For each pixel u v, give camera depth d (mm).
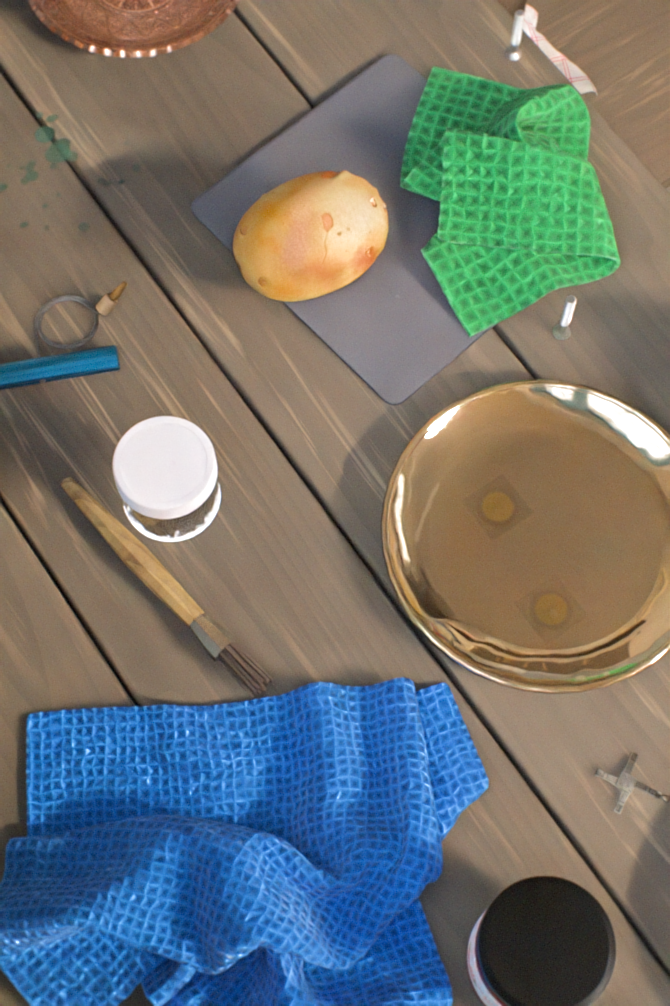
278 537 891
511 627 871
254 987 789
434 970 796
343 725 835
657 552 889
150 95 1000
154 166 981
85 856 806
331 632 871
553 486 902
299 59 1013
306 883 785
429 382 929
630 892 821
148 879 782
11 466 904
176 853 789
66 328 938
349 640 870
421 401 924
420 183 958
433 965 799
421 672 864
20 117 993
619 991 803
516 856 828
